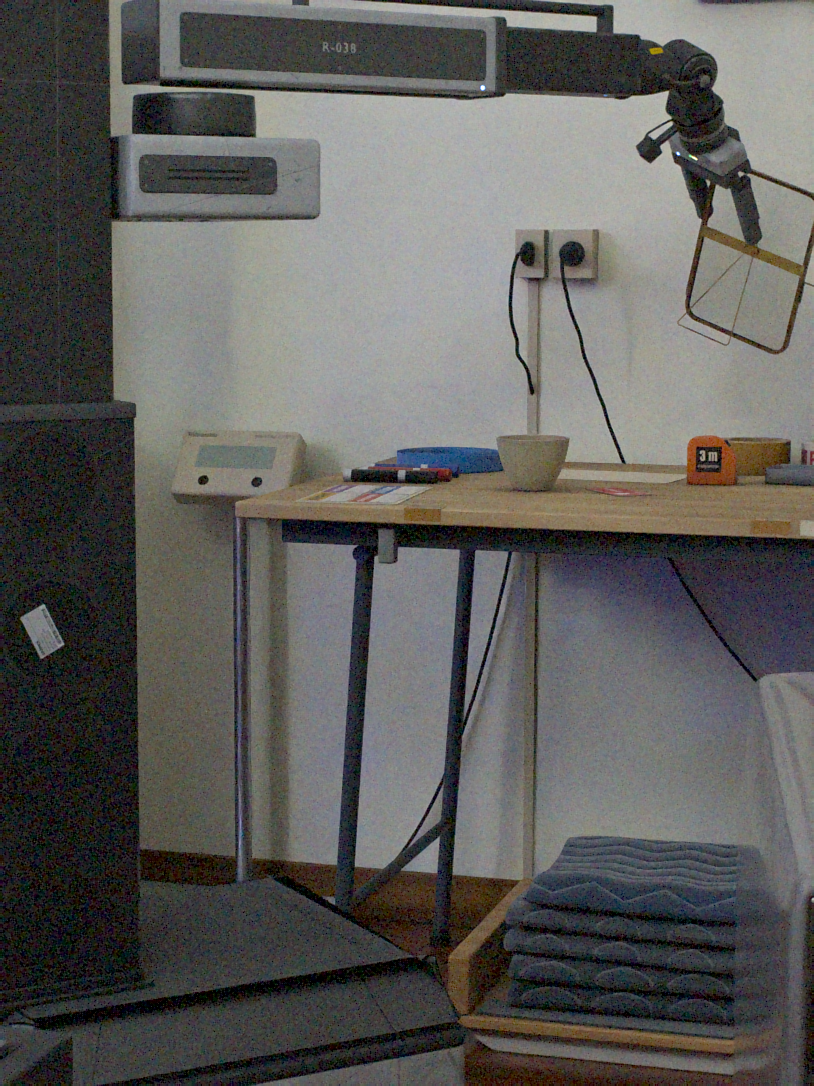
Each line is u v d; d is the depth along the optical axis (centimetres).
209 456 369.5
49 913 252.7
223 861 386.4
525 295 361.1
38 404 248.3
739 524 283.0
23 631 247.7
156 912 287.6
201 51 260.8
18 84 243.5
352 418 371.7
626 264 356.0
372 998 265.3
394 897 378.3
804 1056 137.4
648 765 364.3
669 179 352.5
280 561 378.2
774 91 346.4
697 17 348.4
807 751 170.0
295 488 318.9
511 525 291.4
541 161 357.9
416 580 371.8
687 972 312.1
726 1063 308.1
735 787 360.6
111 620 252.5
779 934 142.8
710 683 359.8
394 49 273.8
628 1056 312.0
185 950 272.1
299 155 259.0
